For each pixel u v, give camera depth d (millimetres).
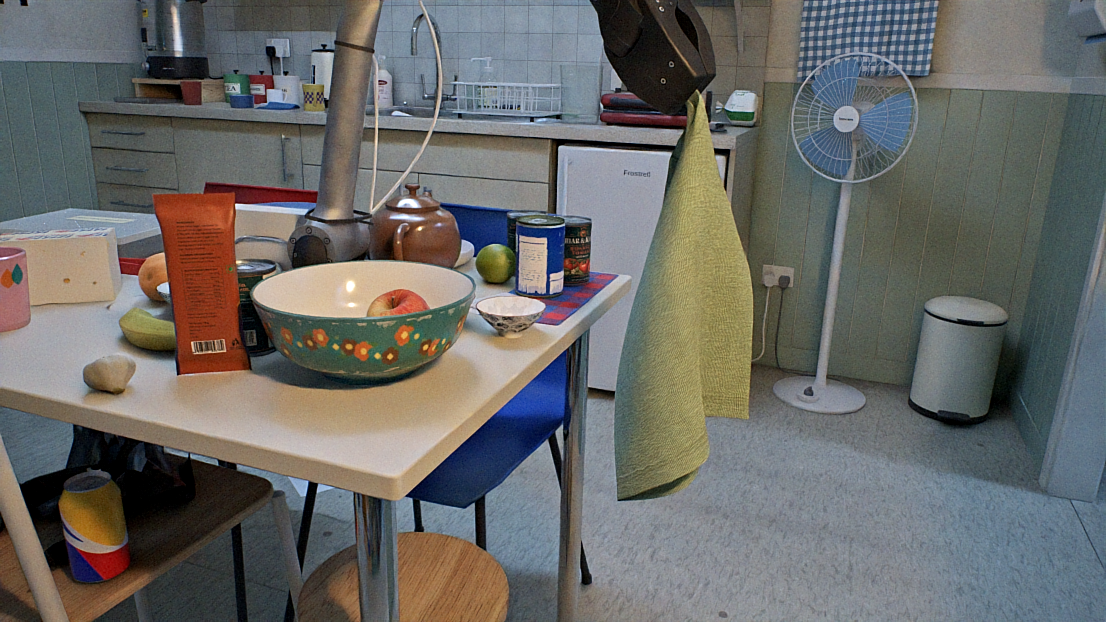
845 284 2857
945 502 2086
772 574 1764
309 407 782
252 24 3433
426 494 1198
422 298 873
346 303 961
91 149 3205
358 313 963
